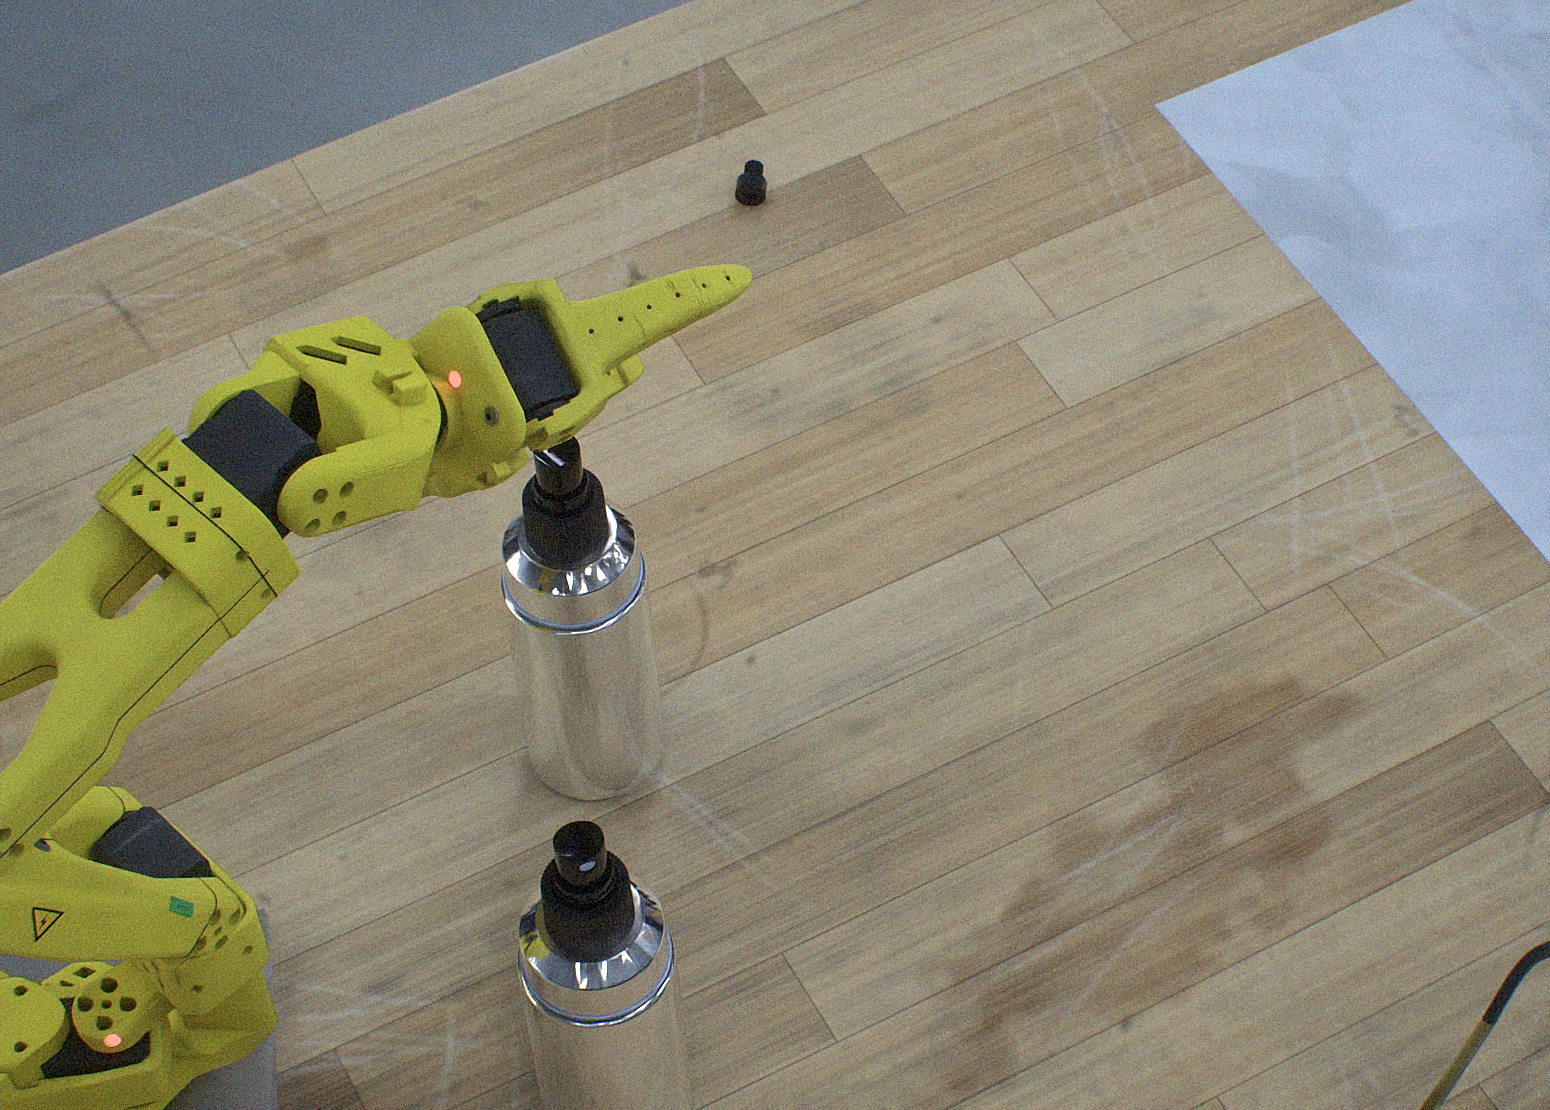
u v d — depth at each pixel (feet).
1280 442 4.230
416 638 4.082
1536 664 4.000
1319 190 4.503
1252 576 4.098
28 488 4.254
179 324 4.422
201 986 3.384
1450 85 4.624
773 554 4.145
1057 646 4.042
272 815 3.926
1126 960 3.764
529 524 3.605
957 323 4.374
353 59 8.564
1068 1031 3.709
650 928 3.344
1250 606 4.069
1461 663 4.005
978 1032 3.713
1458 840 3.847
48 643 3.033
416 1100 3.682
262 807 3.934
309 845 3.898
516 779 3.947
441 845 3.892
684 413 4.293
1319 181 4.514
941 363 4.331
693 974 3.773
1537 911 3.783
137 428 4.311
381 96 8.474
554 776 3.902
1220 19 4.722
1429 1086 3.647
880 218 4.497
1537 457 4.200
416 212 4.535
